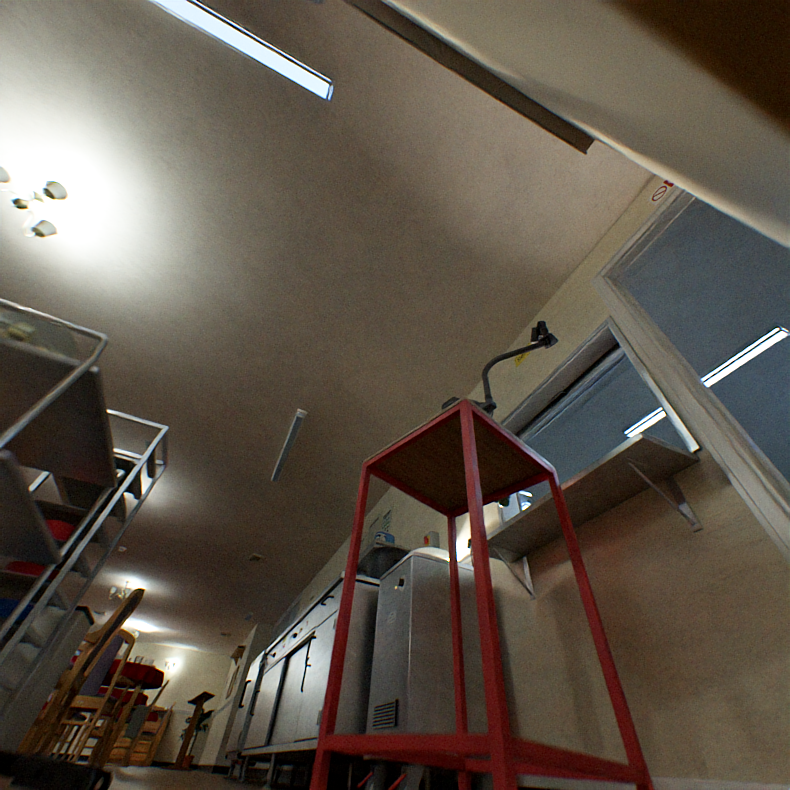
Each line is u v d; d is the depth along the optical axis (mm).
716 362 2725
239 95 1846
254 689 3625
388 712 1532
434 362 2912
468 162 1967
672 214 1784
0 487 1041
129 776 2293
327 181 2078
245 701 3808
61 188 2059
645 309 2475
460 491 1571
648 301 2434
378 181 2059
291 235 2302
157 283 2607
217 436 3782
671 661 1138
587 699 1333
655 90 65
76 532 1541
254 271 2488
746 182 105
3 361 1180
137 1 1653
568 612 1520
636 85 70
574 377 2126
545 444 3497
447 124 1862
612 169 1945
